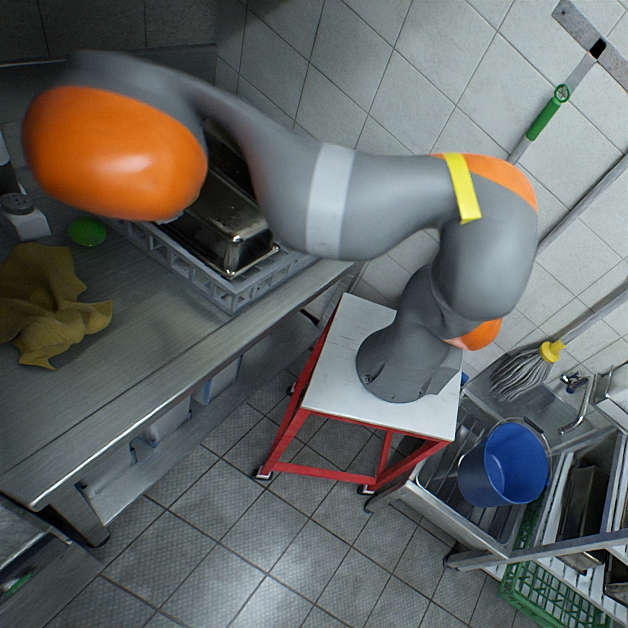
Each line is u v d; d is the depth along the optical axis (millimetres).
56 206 849
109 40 930
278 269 963
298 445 1639
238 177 1062
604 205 1029
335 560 1510
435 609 1612
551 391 1514
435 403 1183
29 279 757
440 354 1043
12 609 722
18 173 841
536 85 920
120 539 1233
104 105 353
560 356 1399
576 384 1364
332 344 1097
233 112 413
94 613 1134
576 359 1381
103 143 344
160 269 899
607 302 1200
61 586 881
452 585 1693
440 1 889
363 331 1172
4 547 635
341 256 468
